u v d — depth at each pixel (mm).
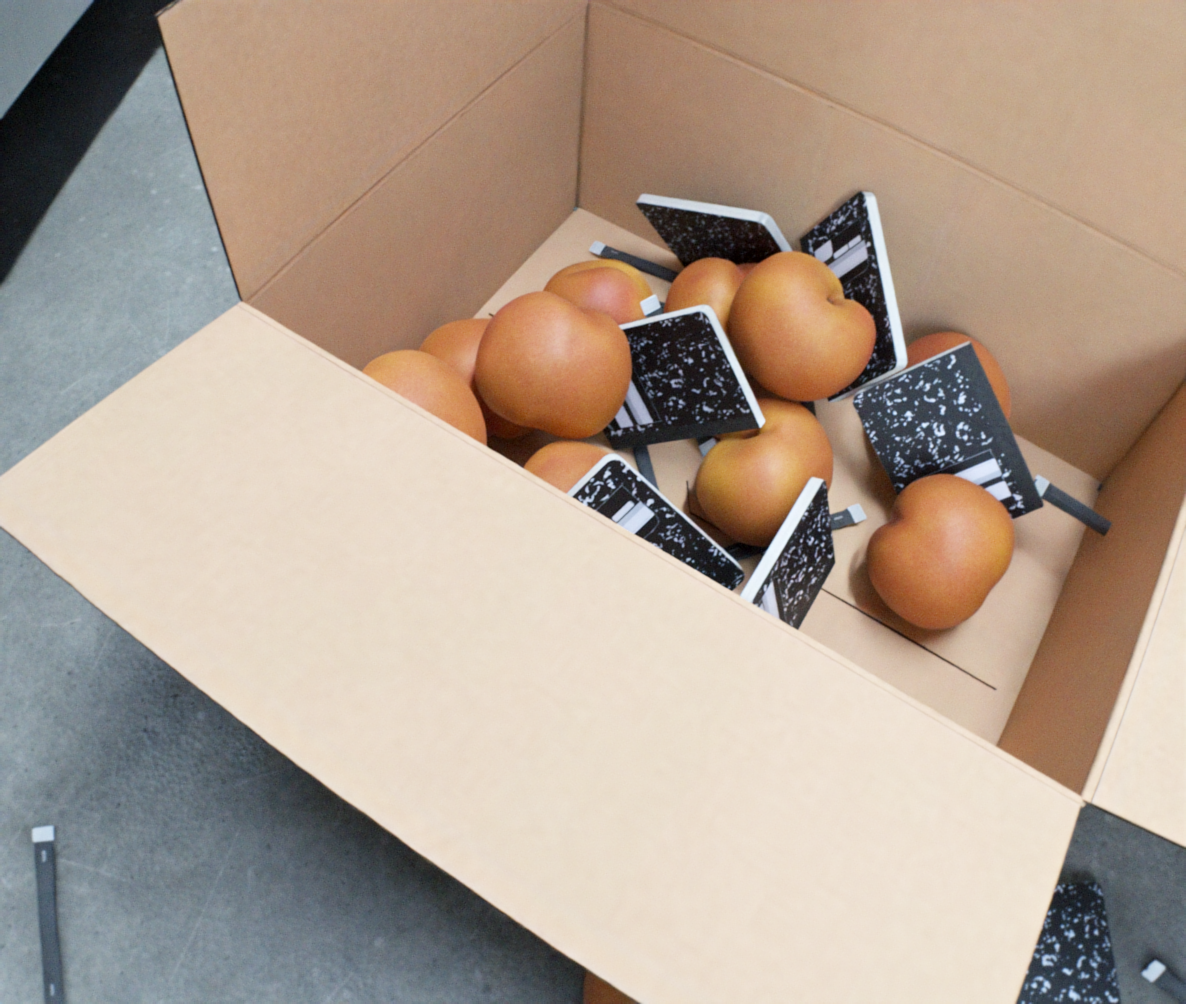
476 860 341
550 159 726
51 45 661
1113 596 516
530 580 421
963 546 569
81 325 731
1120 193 536
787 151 653
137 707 584
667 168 724
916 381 620
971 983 336
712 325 584
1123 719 412
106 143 838
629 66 673
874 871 360
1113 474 680
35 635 602
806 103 617
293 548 412
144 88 879
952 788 386
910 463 640
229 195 455
